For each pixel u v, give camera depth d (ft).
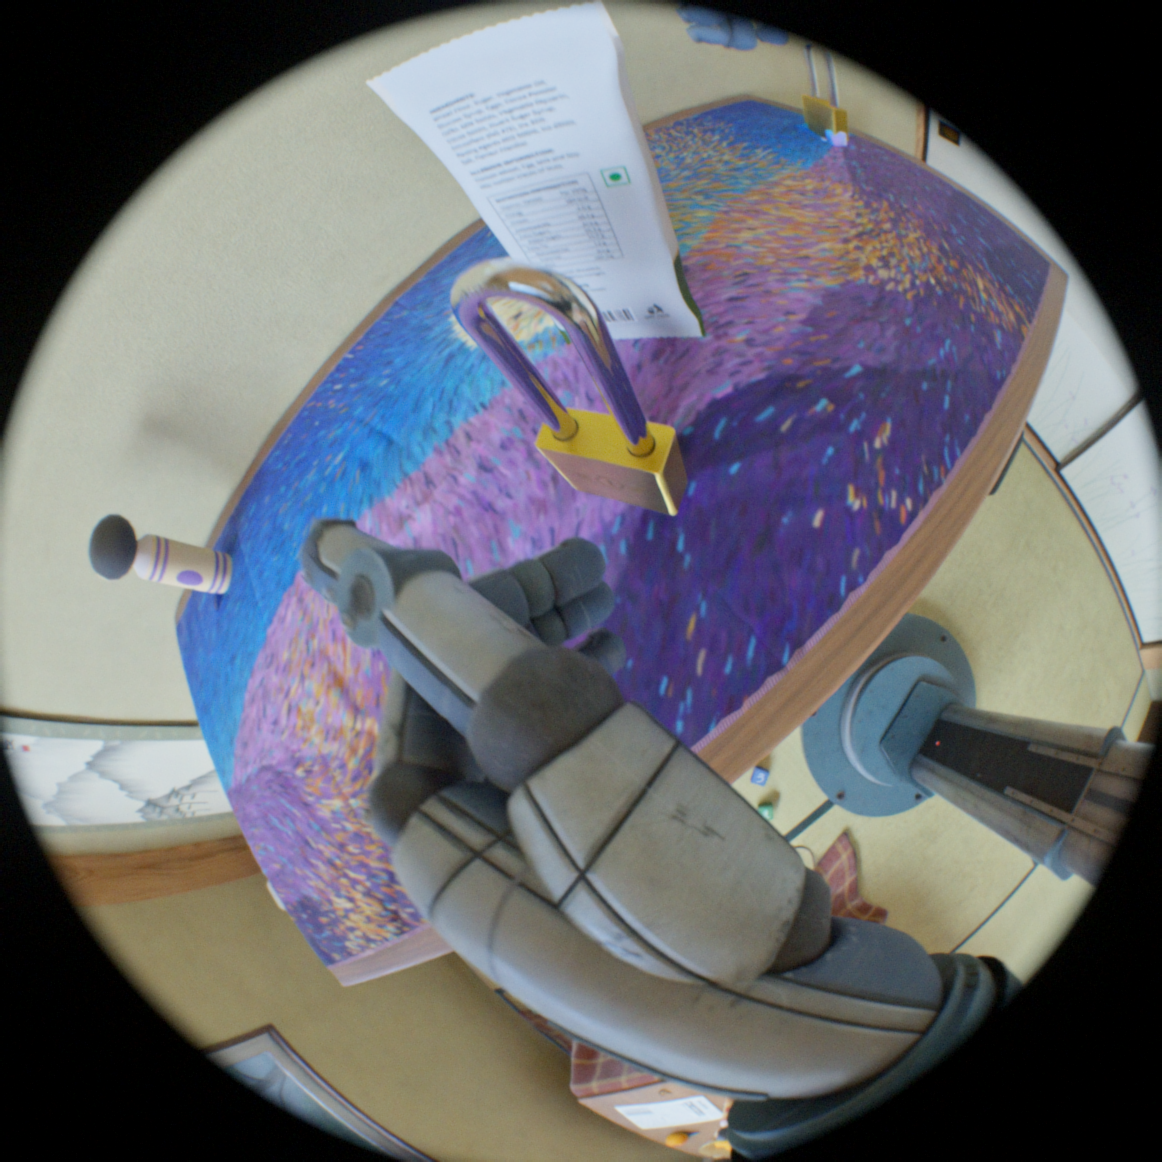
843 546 0.556
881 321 0.563
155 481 0.825
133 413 0.635
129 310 0.431
